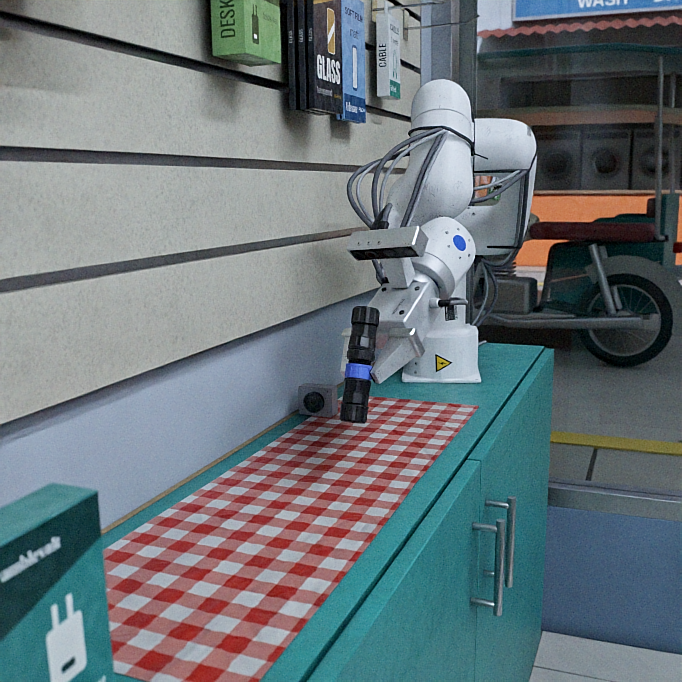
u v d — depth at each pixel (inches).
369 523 29.49
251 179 37.32
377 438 39.55
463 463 36.81
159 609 23.48
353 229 51.57
